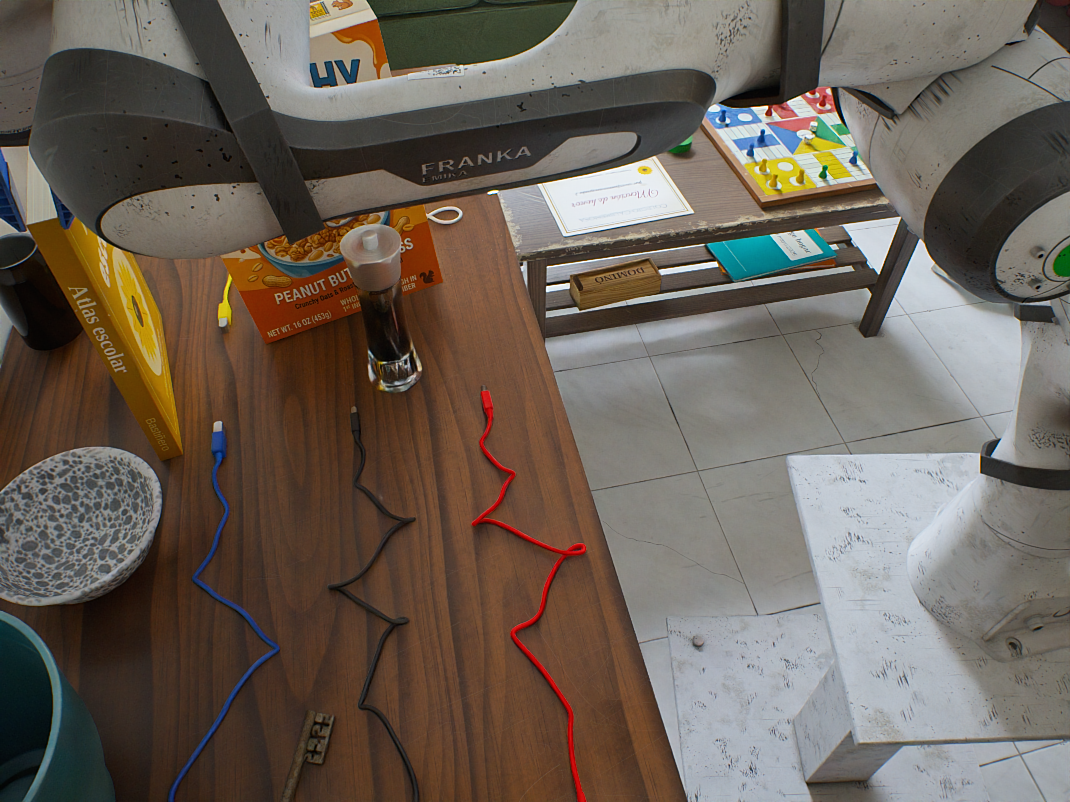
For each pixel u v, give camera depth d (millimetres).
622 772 592
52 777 444
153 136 265
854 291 2039
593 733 610
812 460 977
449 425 804
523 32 2443
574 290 1788
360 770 593
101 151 267
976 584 791
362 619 671
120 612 674
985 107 370
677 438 1739
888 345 1916
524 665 645
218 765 594
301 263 819
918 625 838
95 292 623
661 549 1564
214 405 821
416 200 336
